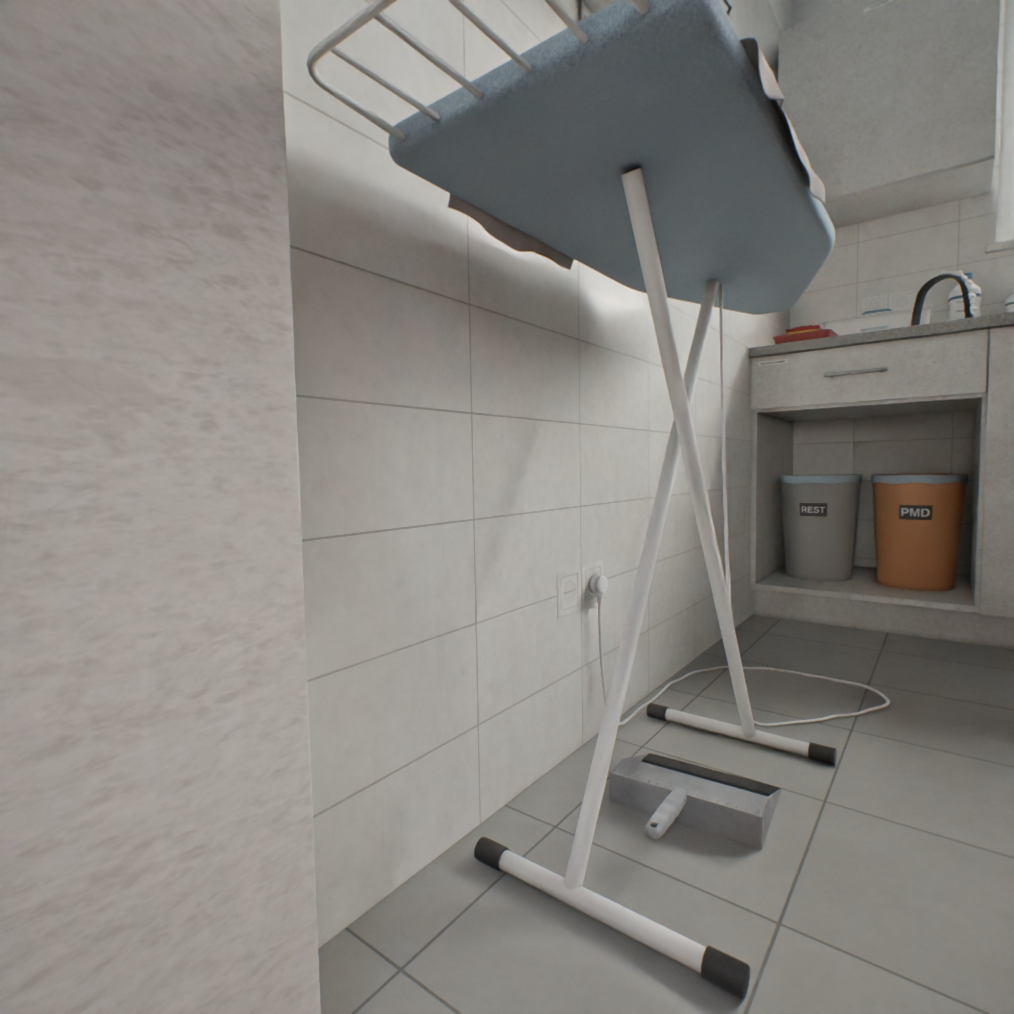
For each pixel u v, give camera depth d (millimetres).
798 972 594
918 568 1798
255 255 401
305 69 594
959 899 689
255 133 398
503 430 871
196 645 376
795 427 2358
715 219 775
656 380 1314
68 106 315
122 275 337
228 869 396
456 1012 557
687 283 1046
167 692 362
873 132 1891
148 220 347
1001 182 2015
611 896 704
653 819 757
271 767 420
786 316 2301
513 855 744
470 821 834
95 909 334
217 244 380
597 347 1094
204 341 375
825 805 883
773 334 2145
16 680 303
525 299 907
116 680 340
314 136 605
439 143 583
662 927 625
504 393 871
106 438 333
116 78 332
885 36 1856
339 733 649
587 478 1076
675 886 719
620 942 636
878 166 1888
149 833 356
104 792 337
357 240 651
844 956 612
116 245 334
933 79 1789
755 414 1923
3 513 297
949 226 2021
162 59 351
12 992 305
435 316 752
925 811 863
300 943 443
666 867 753
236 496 394
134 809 349
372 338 671
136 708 349
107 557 335
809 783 944
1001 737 1089
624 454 1195
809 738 1099
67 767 322
